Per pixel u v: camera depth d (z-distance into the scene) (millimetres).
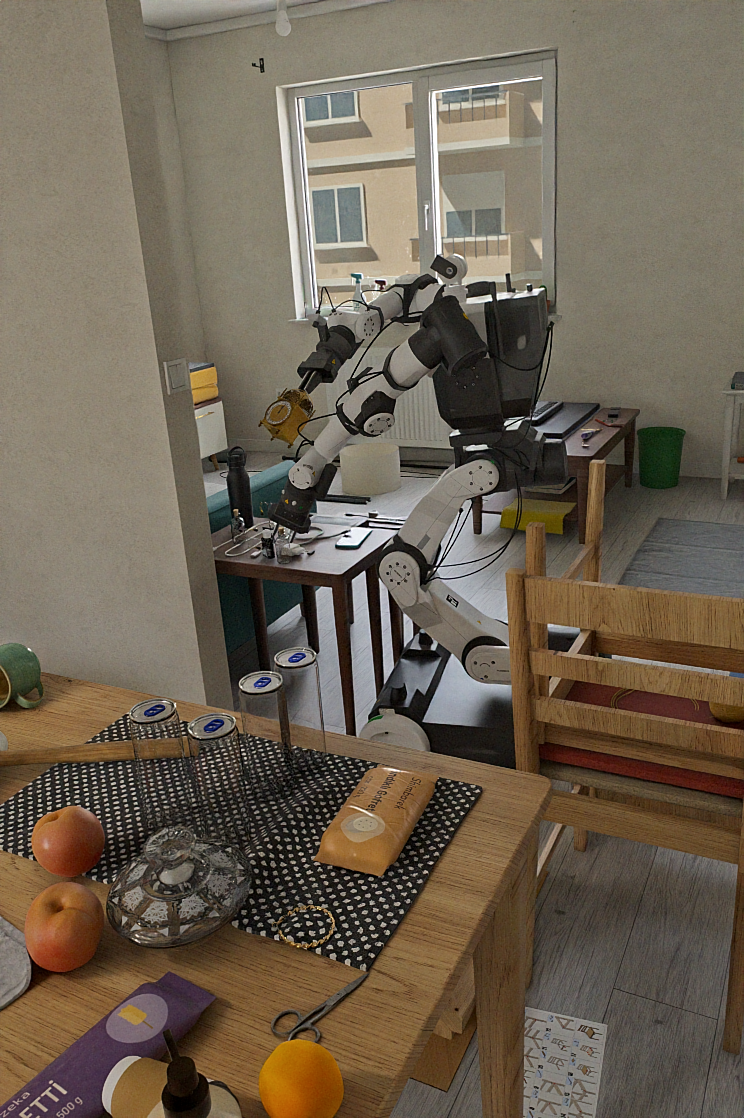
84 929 903
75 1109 747
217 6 5094
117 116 2108
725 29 4374
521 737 1662
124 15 2078
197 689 2614
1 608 2880
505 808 1134
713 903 2007
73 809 1045
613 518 4520
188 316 6103
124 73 2095
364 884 1013
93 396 2421
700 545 4079
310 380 2412
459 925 952
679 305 4866
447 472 2507
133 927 905
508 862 1039
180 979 889
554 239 5135
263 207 5747
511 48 4813
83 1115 746
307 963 916
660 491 4894
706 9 4381
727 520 4385
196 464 2469
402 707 2473
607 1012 1753
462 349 2045
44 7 2098
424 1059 1675
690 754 1607
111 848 1101
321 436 2304
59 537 2657
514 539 4320
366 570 2768
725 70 4428
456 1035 1719
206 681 2608
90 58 2089
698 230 4708
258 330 6060
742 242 4638
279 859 1056
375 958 915
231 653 3344
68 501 2592
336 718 2857
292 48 5330
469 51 4909
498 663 2492
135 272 2230
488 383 2224
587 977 1836
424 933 944
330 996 875
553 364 5267
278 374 6105
